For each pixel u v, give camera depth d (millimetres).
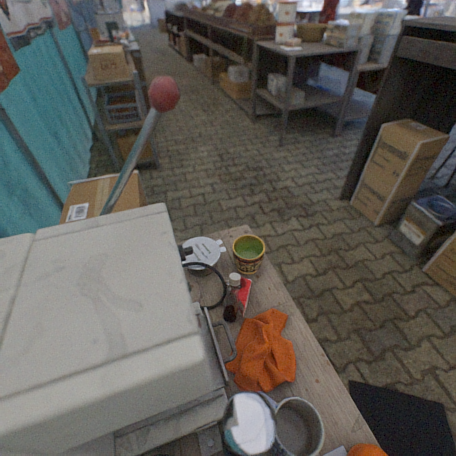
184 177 2565
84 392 209
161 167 2720
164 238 334
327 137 3143
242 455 299
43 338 242
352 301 1523
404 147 1607
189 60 6220
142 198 1137
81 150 2594
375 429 1081
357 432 463
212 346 536
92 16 8222
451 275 1508
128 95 2563
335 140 3071
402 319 1438
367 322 1427
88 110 3442
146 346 235
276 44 2740
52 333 245
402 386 1197
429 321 1422
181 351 230
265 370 539
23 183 1290
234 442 304
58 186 1721
